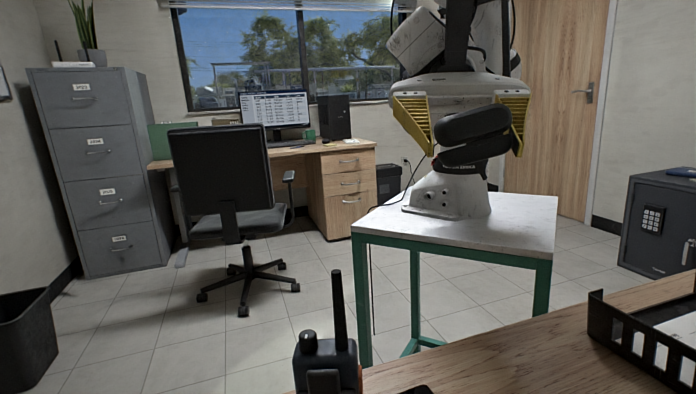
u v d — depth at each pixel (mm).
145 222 2388
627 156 2448
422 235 777
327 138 2769
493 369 447
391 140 3539
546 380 425
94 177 2235
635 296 582
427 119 347
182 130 1614
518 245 697
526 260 686
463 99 396
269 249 2690
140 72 2728
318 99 3084
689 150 2117
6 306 1575
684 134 2129
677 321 505
